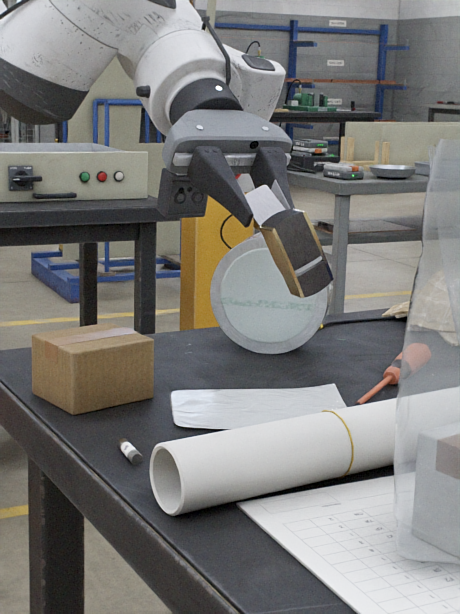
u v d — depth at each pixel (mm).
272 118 9874
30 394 974
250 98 921
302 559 653
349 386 1027
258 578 633
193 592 641
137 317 2865
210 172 807
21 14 875
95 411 930
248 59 909
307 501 742
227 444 723
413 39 12648
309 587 624
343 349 1165
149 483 772
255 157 848
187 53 871
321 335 1225
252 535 690
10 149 3095
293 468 743
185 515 718
